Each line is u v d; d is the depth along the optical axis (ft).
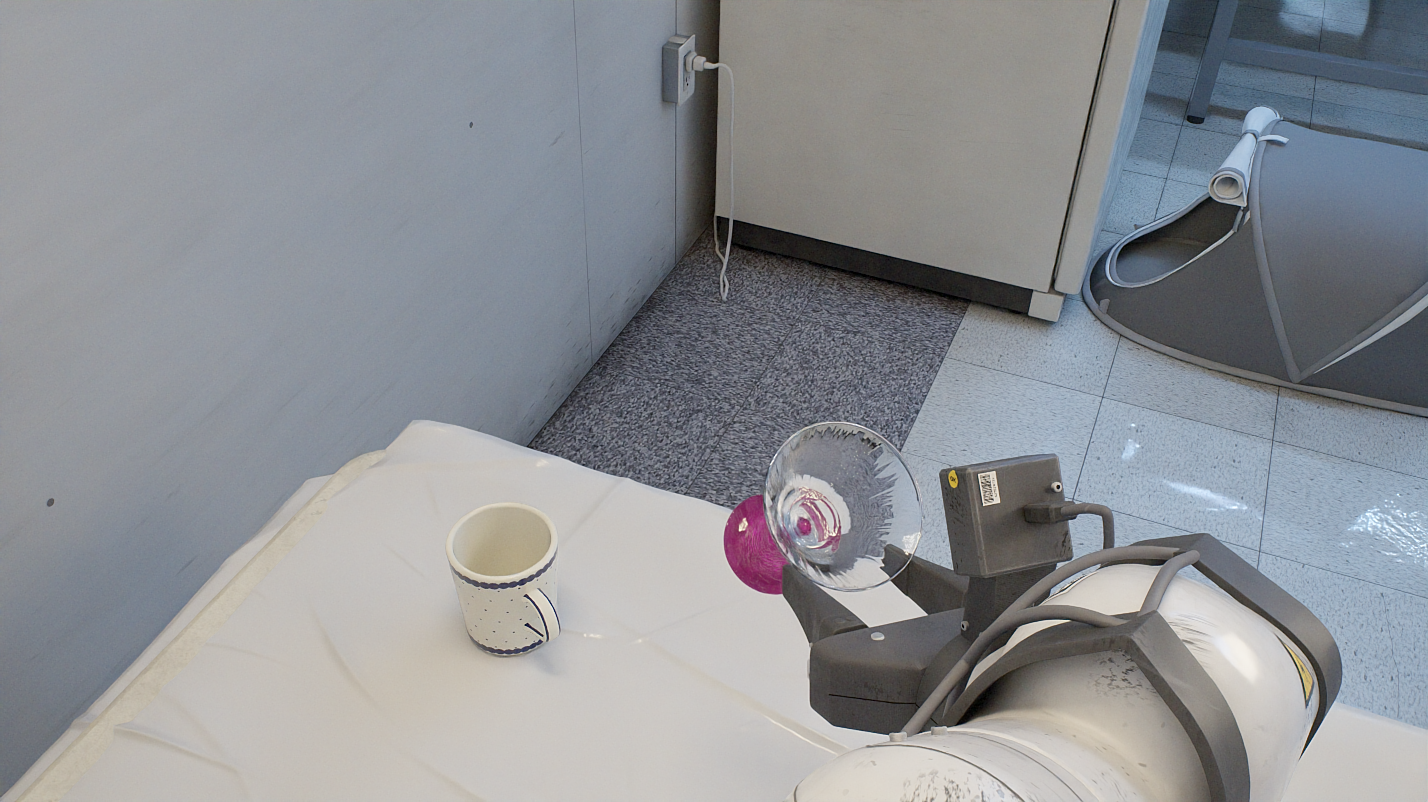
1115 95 7.279
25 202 3.695
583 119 6.944
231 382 4.765
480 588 2.899
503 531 3.108
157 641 3.154
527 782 2.808
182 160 4.233
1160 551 1.300
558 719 2.940
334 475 3.586
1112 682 1.075
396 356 5.796
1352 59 10.057
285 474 5.237
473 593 2.924
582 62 6.755
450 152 5.770
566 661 3.072
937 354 8.139
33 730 4.281
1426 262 7.188
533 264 6.840
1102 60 7.235
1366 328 7.445
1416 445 7.532
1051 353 8.172
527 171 6.501
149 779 2.789
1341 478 7.293
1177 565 1.160
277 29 4.495
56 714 4.363
